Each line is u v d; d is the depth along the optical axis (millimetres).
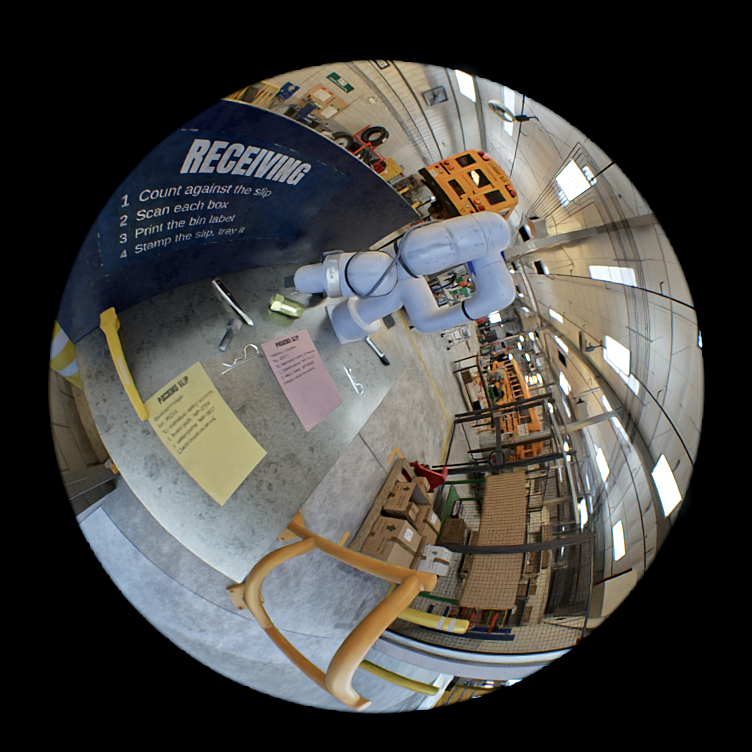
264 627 341
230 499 241
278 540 970
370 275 258
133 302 132
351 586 1217
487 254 237
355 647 190
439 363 4485
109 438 89
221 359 293
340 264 254
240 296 339
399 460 2228
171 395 203
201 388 252
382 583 1492
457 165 2886
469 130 2646
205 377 261
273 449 341
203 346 265
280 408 377
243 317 336
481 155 2309
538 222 3445
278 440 355
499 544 1585
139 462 129
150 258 107
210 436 248
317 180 196
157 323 186
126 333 131
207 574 485
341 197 276
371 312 513
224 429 273
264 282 394
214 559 165
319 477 405
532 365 16218
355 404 559
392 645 721
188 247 159
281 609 680
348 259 253
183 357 230
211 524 195
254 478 292
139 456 132
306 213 281
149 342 173
